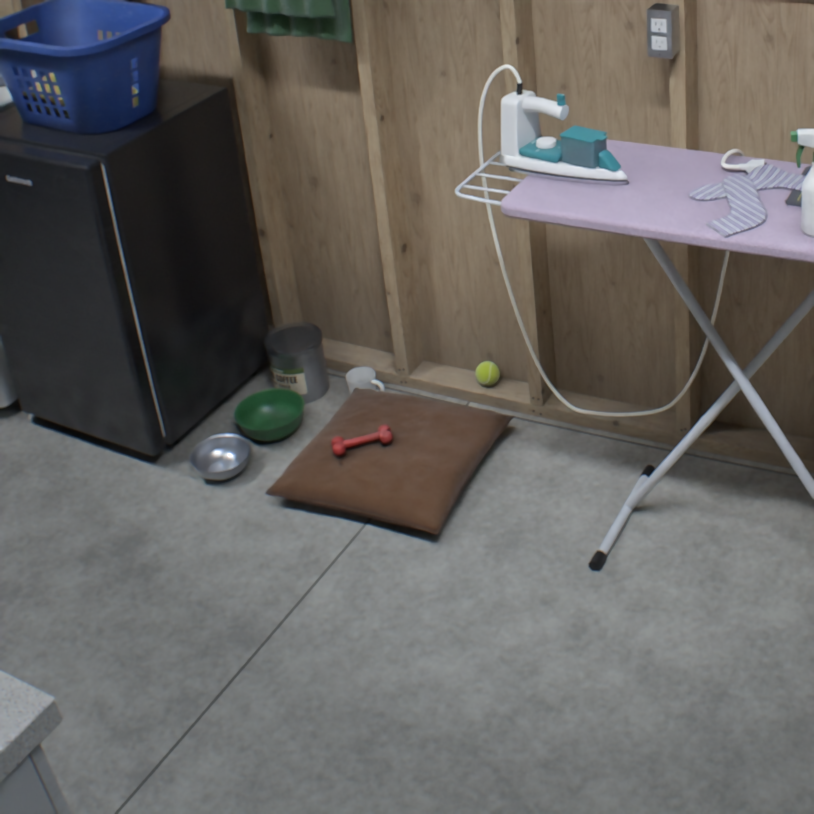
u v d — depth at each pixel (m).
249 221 3.197
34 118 2.836
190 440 3.031
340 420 2.966
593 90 2.817
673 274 2.395
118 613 2.436
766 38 2.614
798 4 2.561
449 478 2.759
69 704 2.186
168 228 2.891
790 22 2.581
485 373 3.153
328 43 3.057
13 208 2.771
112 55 2.720
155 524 2.718
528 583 2.539
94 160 2.650
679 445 2.620
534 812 1.981
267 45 3.135
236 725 2.160
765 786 2.017
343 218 3.242
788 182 2.345
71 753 2.069
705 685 2.253
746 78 2.664
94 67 2.694
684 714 2.186
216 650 2.347
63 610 2.436
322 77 3.102
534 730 2.159
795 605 2.447
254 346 3.259
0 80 3.144
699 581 2.529
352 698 2.234
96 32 3.023
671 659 2.321
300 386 3.163
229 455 2.958
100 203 2.663
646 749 2.110
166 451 2.986
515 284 3.100
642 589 2.513
